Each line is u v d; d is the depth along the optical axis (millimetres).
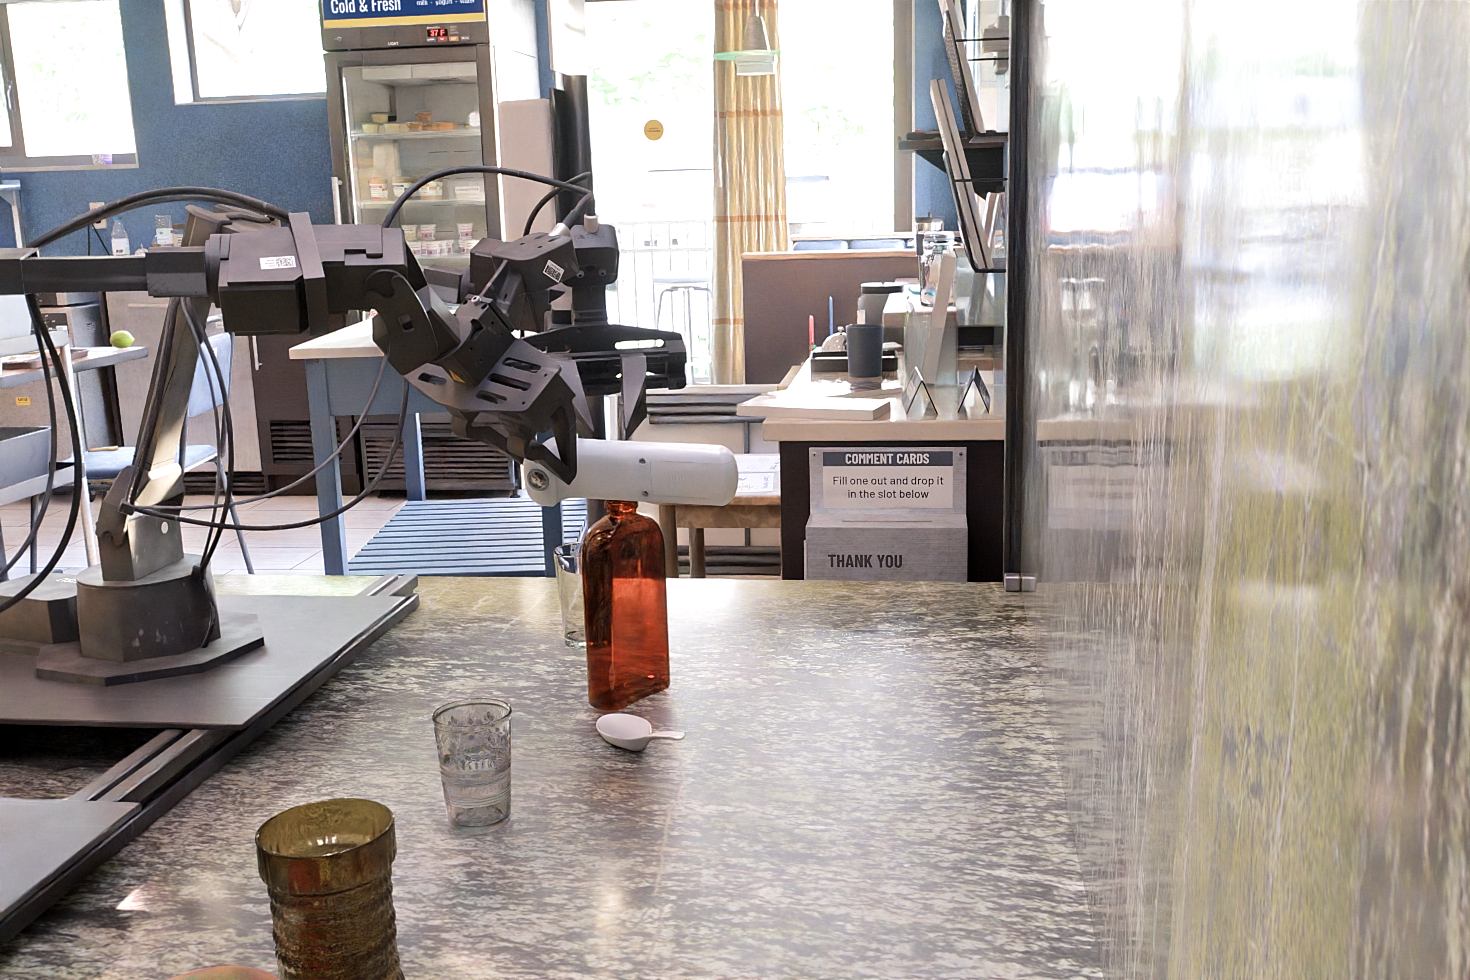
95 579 1340
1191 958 560
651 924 929
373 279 875
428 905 963
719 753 1209
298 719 1317
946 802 1100
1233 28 484
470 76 5496
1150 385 669
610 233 1118
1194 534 555
